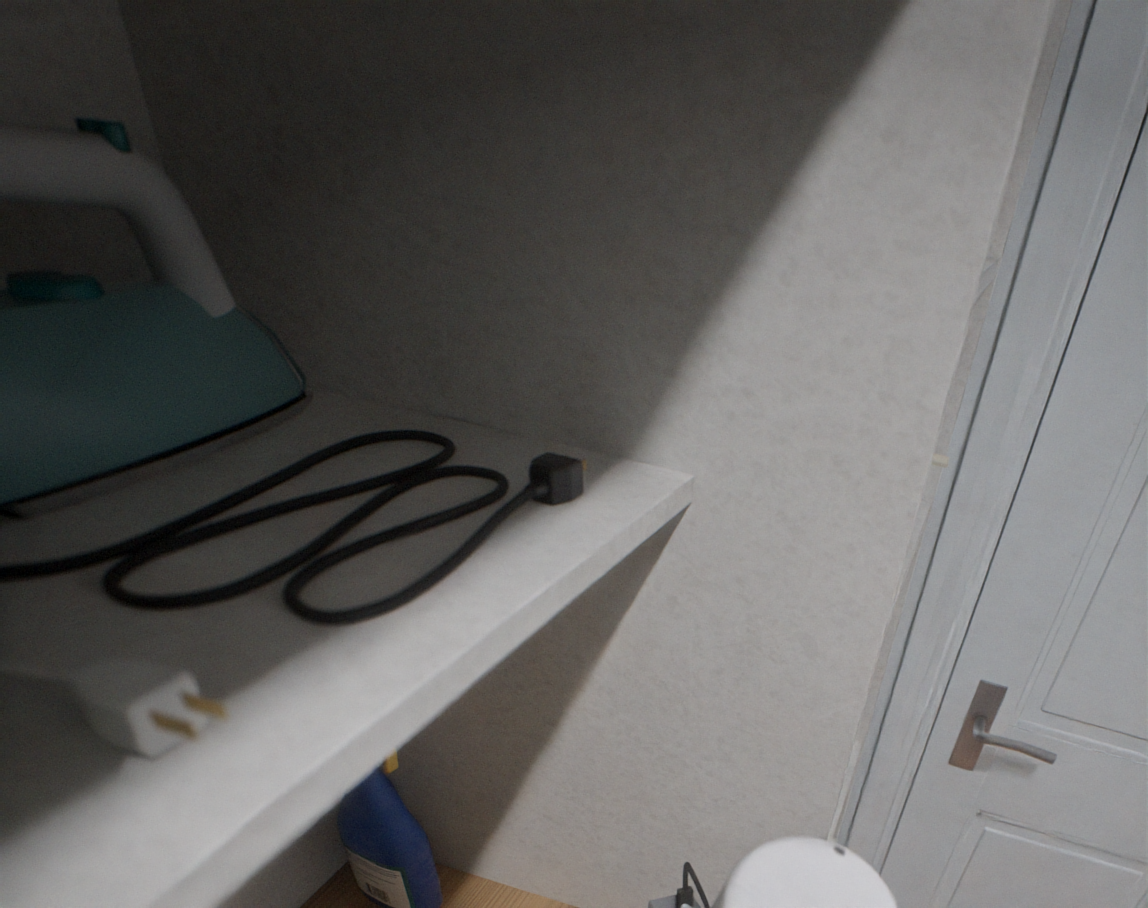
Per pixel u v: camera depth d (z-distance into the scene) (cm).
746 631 58.6
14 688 25.0
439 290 47.5
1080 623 97.4
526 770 75.3
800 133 37.8
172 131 44.6
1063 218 69.6
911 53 34.7
